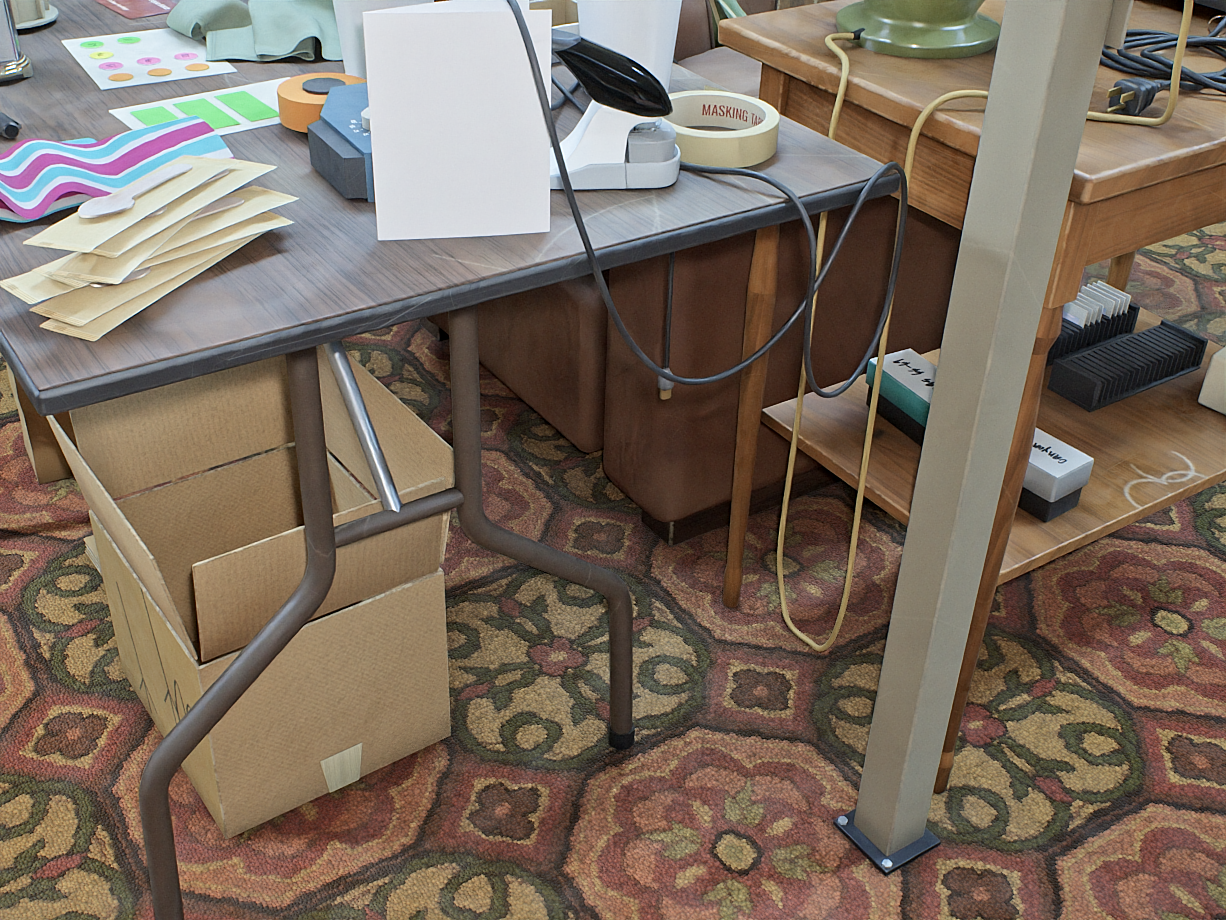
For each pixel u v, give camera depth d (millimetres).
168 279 792
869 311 1780
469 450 1193
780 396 1762
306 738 1404
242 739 1353
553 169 937
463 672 1621
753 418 1578
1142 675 1655
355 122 941
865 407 1607
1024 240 1039
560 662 1641
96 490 1315
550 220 900
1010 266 1046
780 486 1900
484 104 830
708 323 1625
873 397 1304
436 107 825
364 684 1417
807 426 1568
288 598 1293
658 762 1512
